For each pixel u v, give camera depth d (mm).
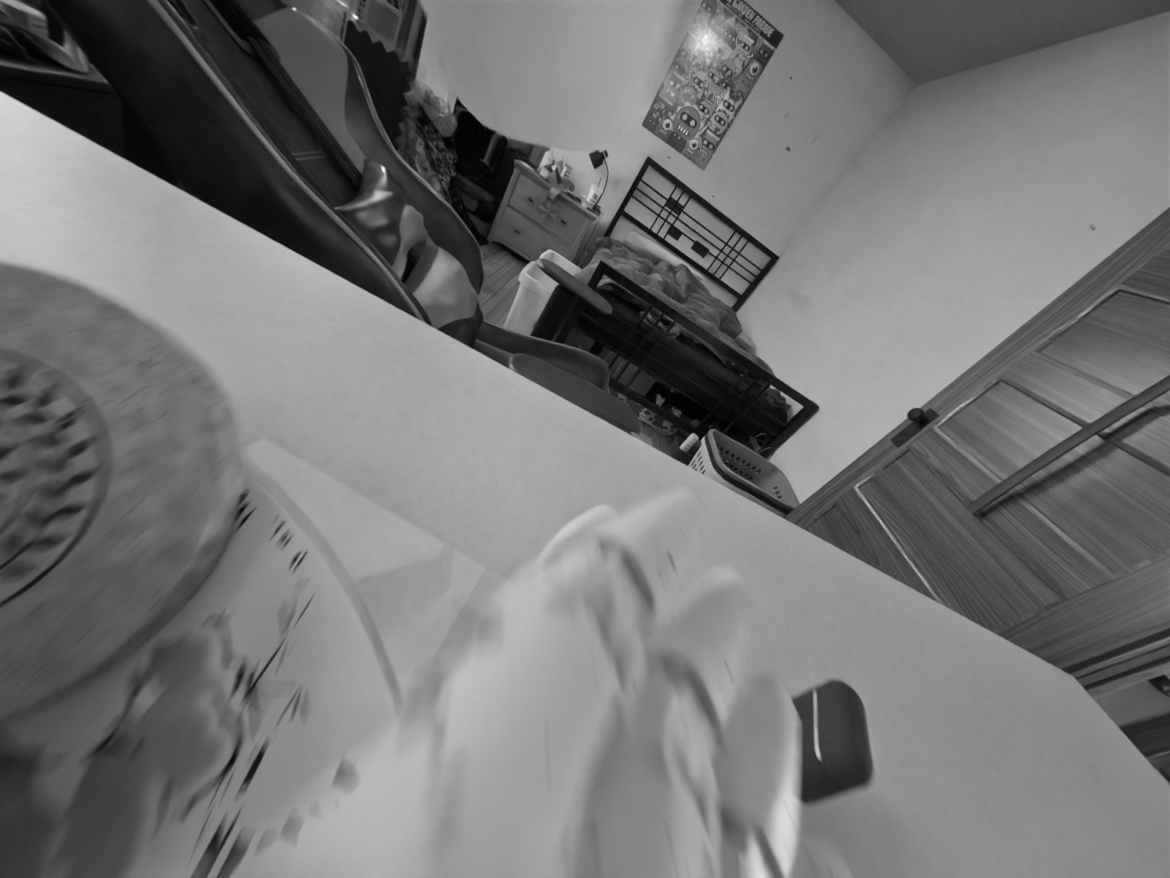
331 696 86
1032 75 2061
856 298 2446
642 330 2112
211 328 234
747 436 2755
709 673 58
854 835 222
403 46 2718
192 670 89
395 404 269
